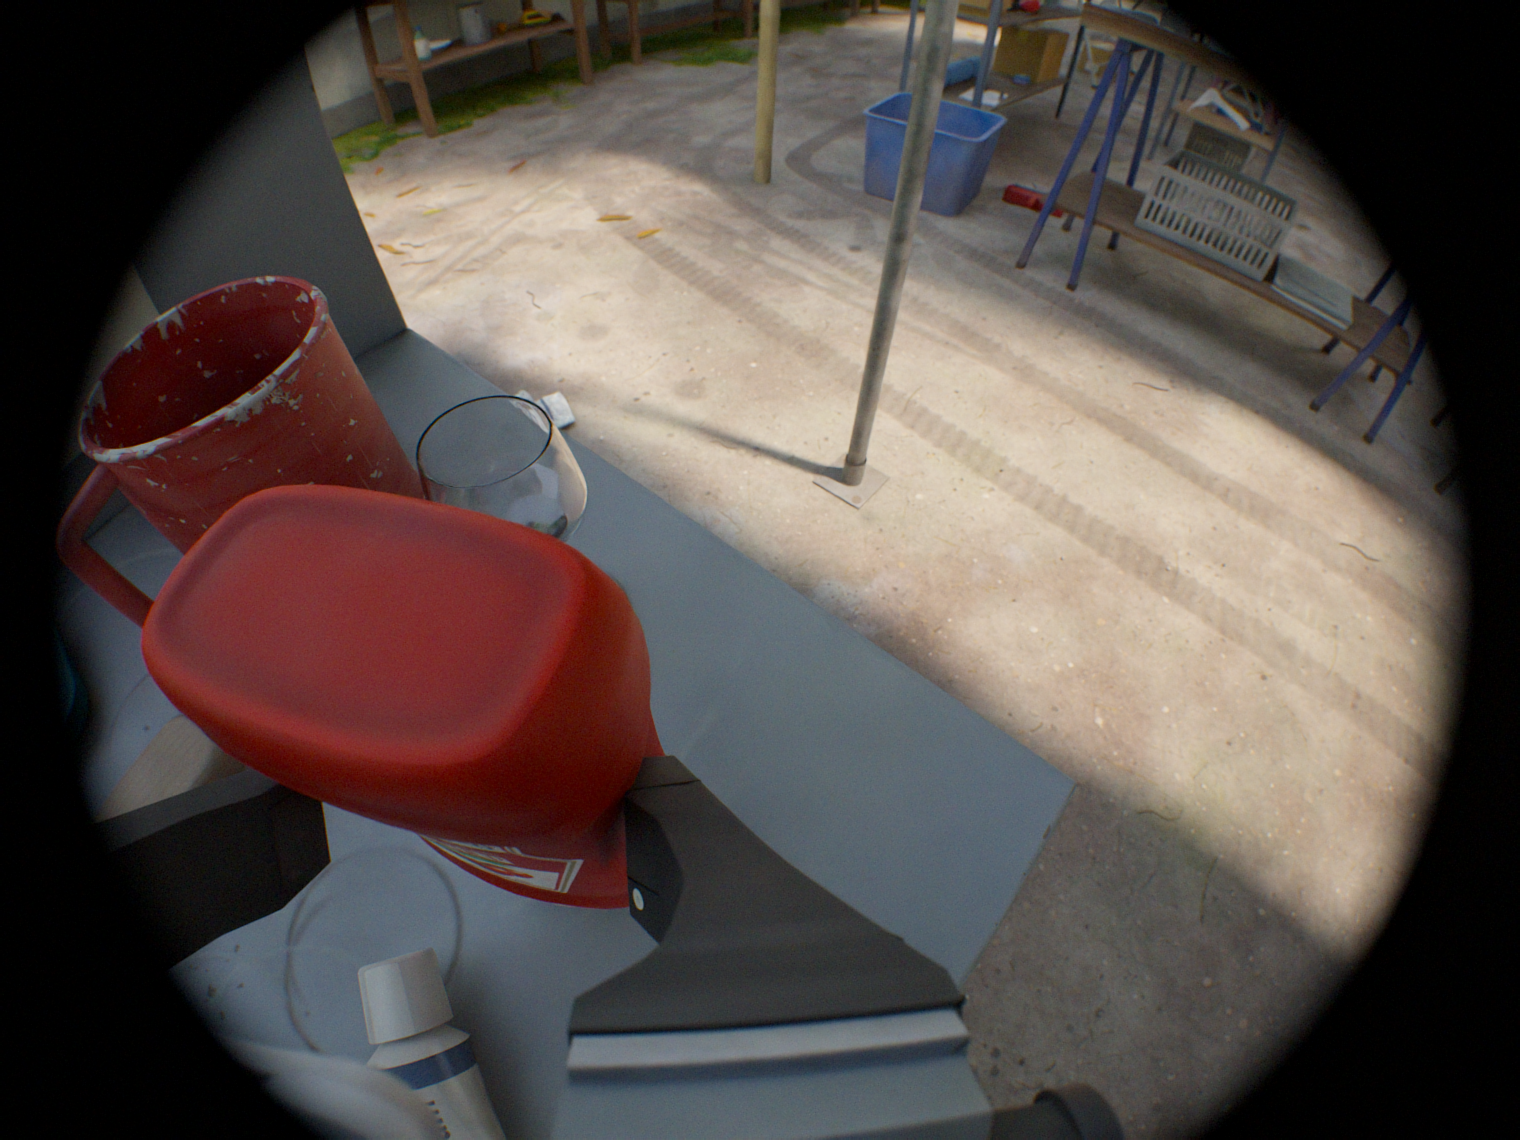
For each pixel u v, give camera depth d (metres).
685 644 0.273
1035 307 1.893
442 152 2.591
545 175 2.399
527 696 0.080
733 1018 0.060
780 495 1.403
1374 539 1.389
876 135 2.123
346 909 0.206
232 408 0.189
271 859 0.109
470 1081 0.164
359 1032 0.184
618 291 1.873
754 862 0.092
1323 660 1.186
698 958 0.070
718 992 0.064
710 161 2.484
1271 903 0.916
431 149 2.621
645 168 2.434
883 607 1.238
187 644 0.084
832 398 1.600
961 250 2.087
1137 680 1.156
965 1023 0.834
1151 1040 0.810
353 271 0.353
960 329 1.801
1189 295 2.008
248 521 0.098
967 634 1.207
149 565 0.290
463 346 1.706
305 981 0.191
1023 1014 0.839
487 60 3.170
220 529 0.095
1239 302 2.012
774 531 1.343
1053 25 4.961
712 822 0.105
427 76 2.978
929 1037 0.058
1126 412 1.613
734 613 0.283
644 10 3.690
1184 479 1.475
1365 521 1.424
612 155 2.520
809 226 2.149
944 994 0.063
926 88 0.763
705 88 3.108
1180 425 1.594
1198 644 1.204
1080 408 1.613
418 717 0.079
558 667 0.083
